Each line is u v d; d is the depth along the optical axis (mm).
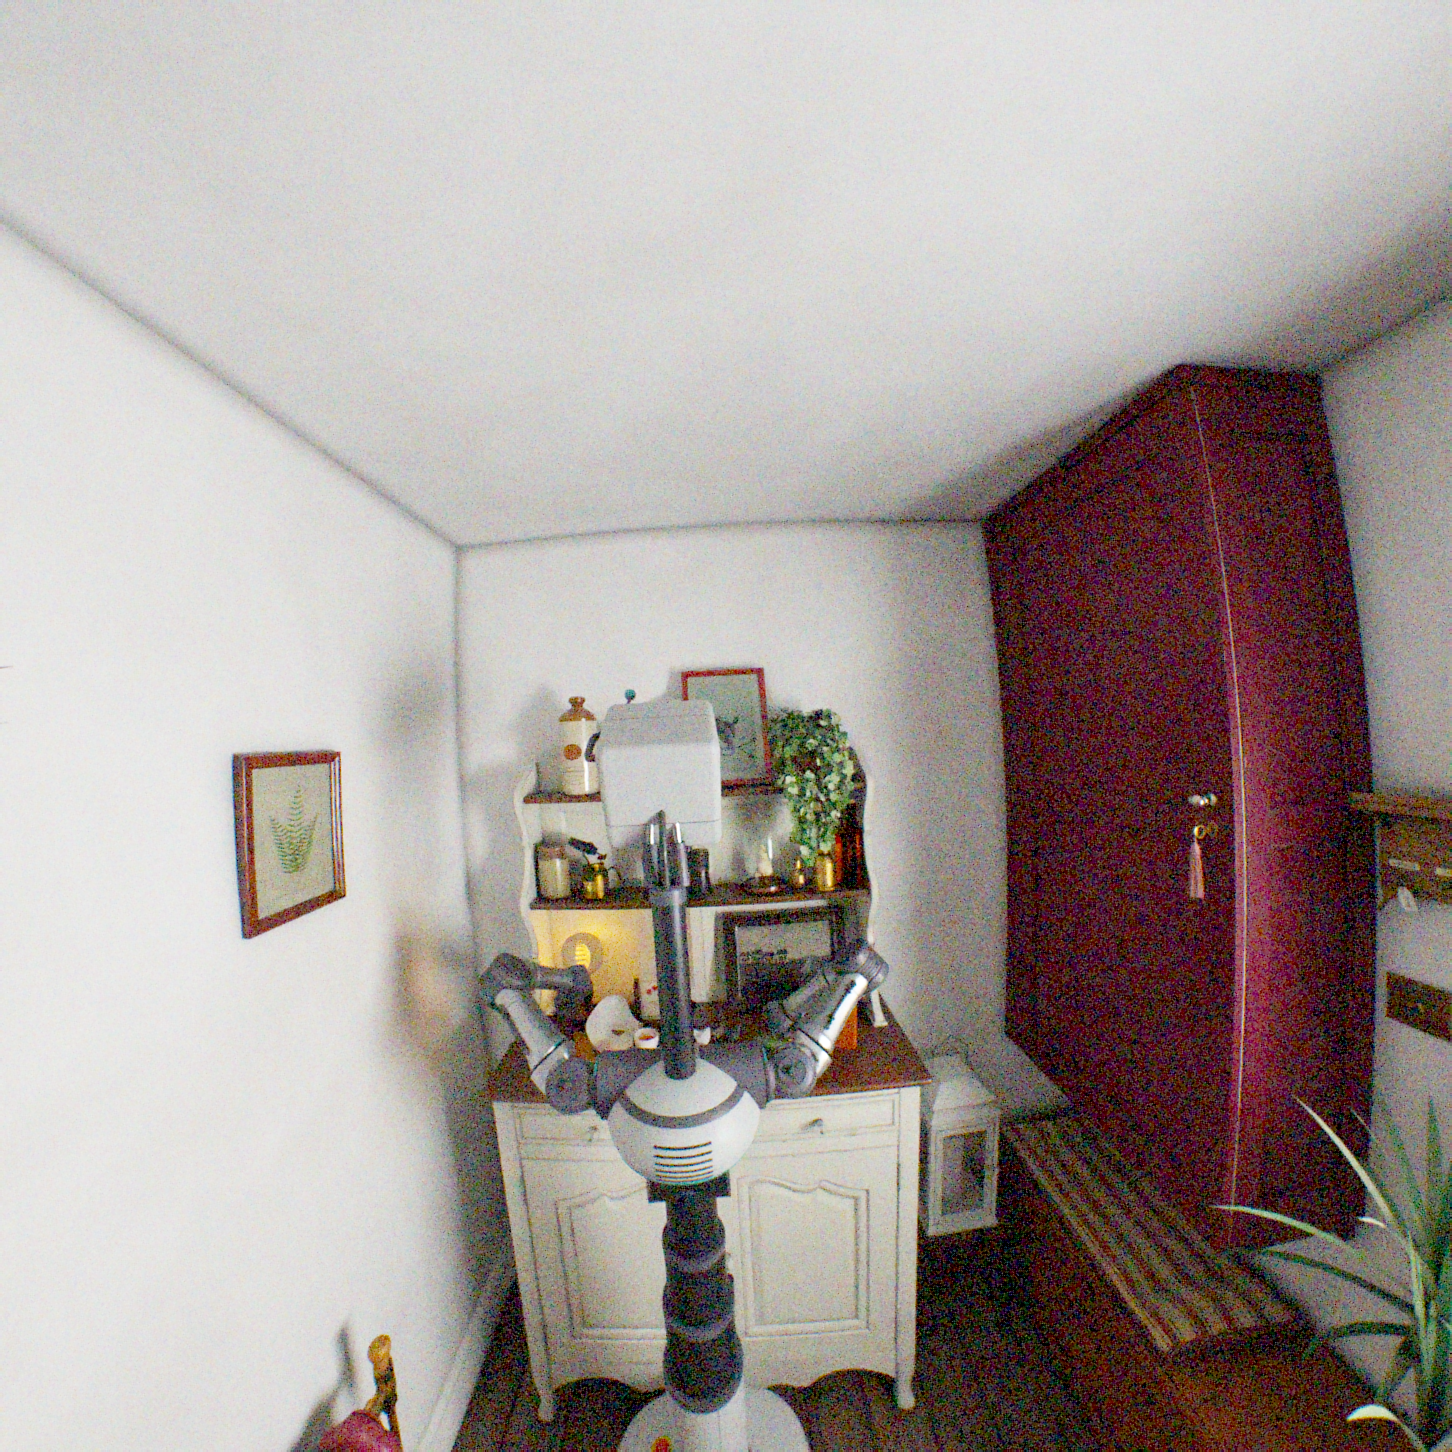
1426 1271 487
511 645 1474
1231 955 709
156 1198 495
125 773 534
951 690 1460
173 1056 548
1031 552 1256
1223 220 488
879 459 1108
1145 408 822
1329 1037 702
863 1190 992
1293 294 581
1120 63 354
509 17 321
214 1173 571
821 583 1475
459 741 1465
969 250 556
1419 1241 530
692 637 1471
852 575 1475
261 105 352
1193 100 376
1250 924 702
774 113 406
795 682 1464
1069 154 433
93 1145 444
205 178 399
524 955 1438
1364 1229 675
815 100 395
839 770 1230
